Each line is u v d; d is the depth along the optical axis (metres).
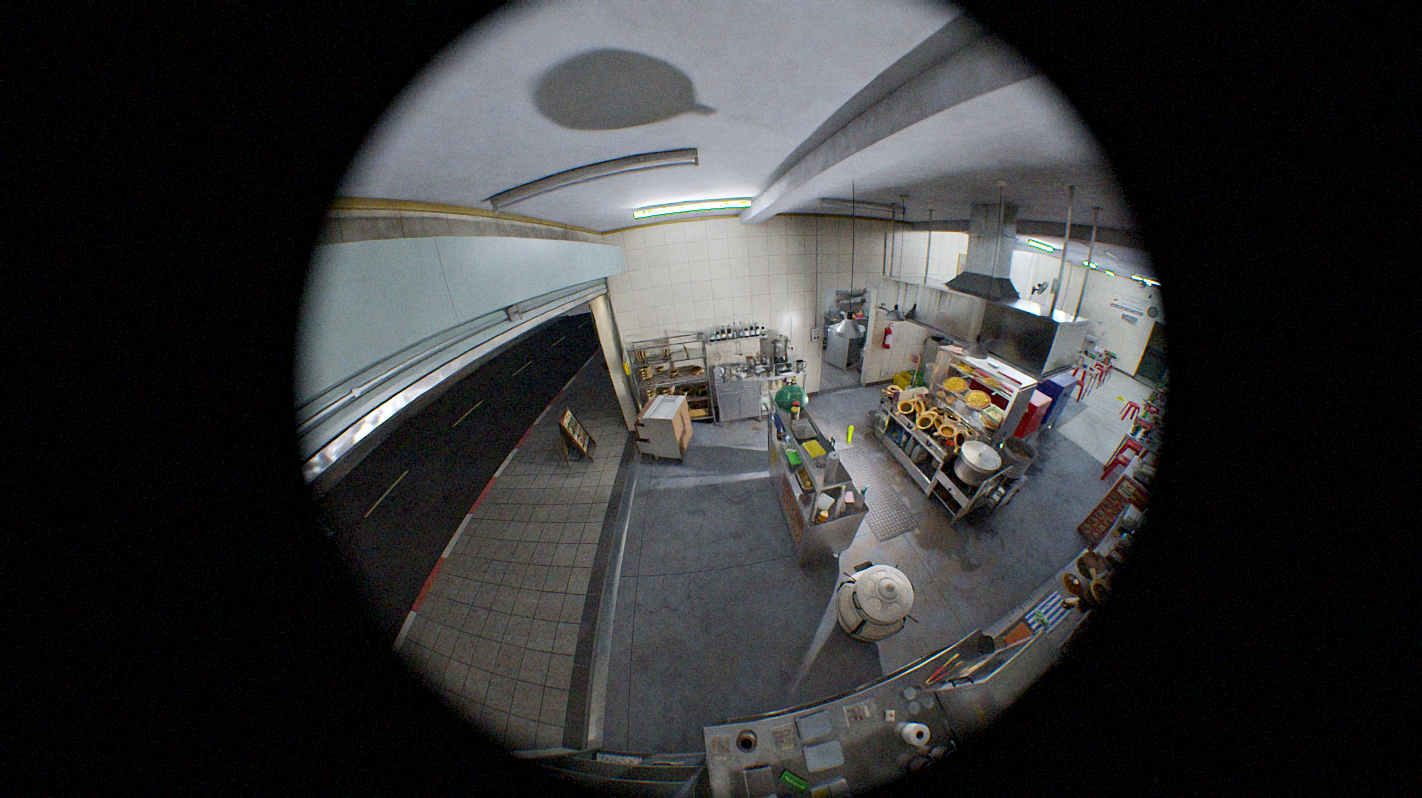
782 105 0.690
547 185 1.019
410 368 0.658
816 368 4.690
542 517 2.725
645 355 3.849
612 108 0.594
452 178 0.612
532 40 0.228
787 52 0.406
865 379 4.981
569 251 1.709
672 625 1.713
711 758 0.522
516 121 0.485
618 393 4.047
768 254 3.677
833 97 0.610
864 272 3.968
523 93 0.380
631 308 3.765
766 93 0.614
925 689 0.638
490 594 1.693
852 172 1.071
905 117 0.522
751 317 4.096
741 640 1.584
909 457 2.941
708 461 3.637
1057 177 0.640
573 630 1.574
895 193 1.898
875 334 4.536
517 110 0.437
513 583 1.874
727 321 4.074
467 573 1.827
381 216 0.459
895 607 1.163
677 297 3.796
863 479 3.021
